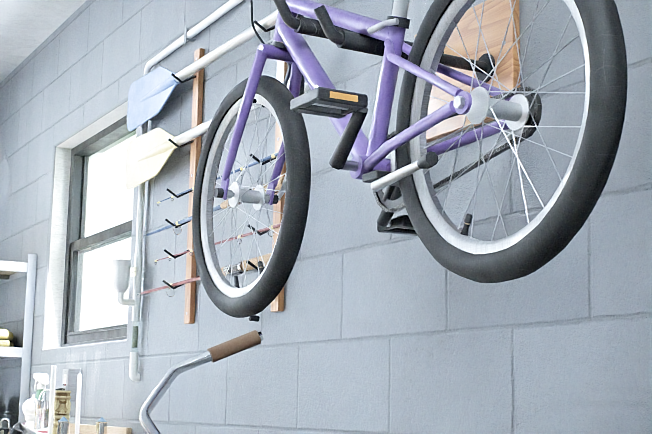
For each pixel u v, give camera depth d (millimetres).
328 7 2137
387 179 1821
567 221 1491
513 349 2052
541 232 1520
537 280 2013
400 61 1818
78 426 4001
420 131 1743
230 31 3306
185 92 3567
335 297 2627
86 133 4574
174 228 3536
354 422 2502
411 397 2319
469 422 2144
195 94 3445
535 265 1554
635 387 1782
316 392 2661
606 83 1445
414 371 2319
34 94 5193
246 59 3188
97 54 4411
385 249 2460
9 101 5606
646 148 1812
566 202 1484
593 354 1872
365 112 1839
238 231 3124
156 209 3688
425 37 1818
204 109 3419
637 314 1794
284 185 2417
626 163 1848
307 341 2723
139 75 3960
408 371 2338
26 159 5204
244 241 3084
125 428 3683
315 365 2678
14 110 5497
